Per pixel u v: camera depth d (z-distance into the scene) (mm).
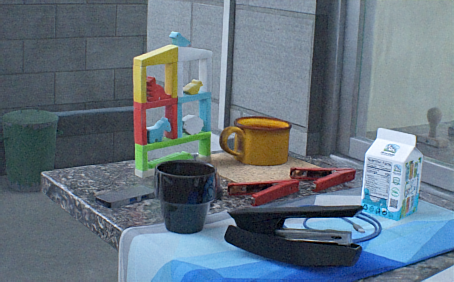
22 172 4023
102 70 4587
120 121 4730
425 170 1167
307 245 818
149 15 1767
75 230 3538
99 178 1134
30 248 3278
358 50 1276
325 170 1178
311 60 1306
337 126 1328
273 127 1306
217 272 808
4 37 4176
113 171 1175
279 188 1082
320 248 811
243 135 1232
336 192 1122
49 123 4021
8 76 4235
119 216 973
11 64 4232
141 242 886
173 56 1146
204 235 918
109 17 4545
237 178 1157
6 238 3372
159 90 1143
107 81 4622
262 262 844
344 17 1290
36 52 4309
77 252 3274
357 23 1267
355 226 955
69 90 4481
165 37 1712
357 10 1264
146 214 987
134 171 1182
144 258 870
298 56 1334
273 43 1390
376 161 1012
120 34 4612
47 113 4112
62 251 3273
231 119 1520
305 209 826
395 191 998
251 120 1306
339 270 831
